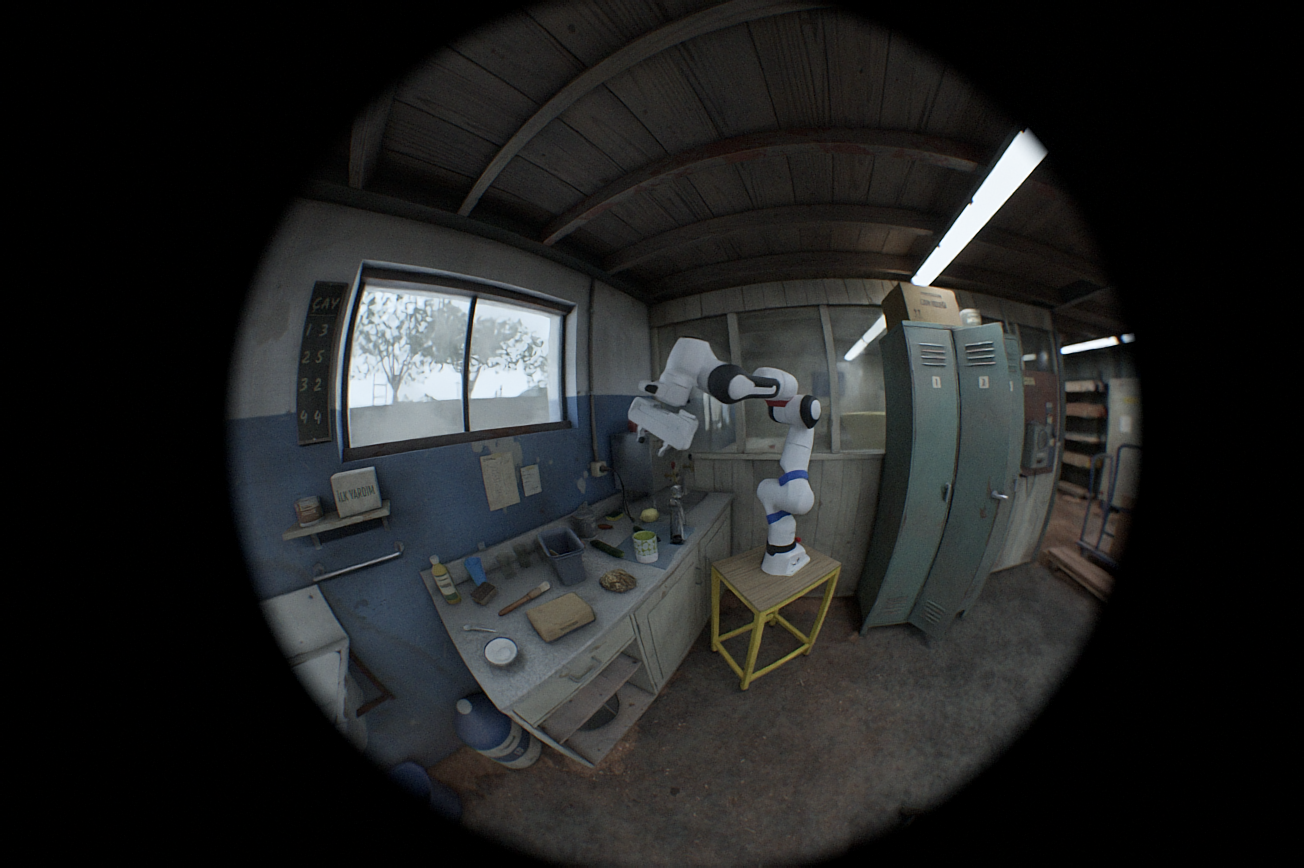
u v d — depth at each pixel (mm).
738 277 1336
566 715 331
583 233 906
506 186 427
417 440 503
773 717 513
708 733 478
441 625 378
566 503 1089
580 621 477
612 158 461
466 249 521
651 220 892
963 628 429
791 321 2393
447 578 417
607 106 225
